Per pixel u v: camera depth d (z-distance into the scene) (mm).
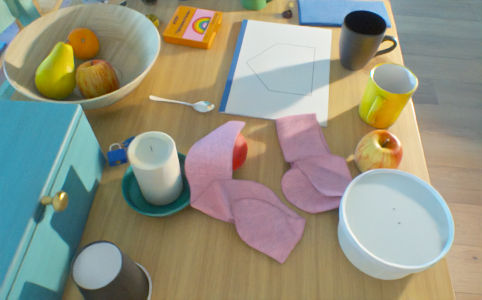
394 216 542
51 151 507
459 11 2257
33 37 748
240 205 617
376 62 846
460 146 1664
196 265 569
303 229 593
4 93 855
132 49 799
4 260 419
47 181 481
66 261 542
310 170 654
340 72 825
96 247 473
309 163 665
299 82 796
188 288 550
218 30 898
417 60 1988
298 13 941
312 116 728
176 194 615
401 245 517
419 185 574
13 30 2045
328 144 709
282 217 603
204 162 621
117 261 464
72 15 786
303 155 663
